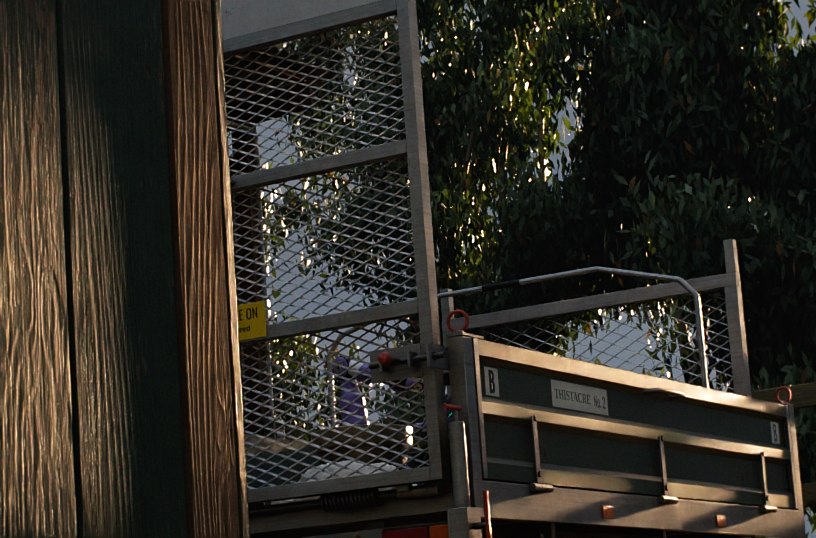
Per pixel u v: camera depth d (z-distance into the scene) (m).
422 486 4.577
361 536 4.673
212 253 1.774
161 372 1.690
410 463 6.790
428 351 4.538
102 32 1.691
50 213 1.600
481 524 4.475
